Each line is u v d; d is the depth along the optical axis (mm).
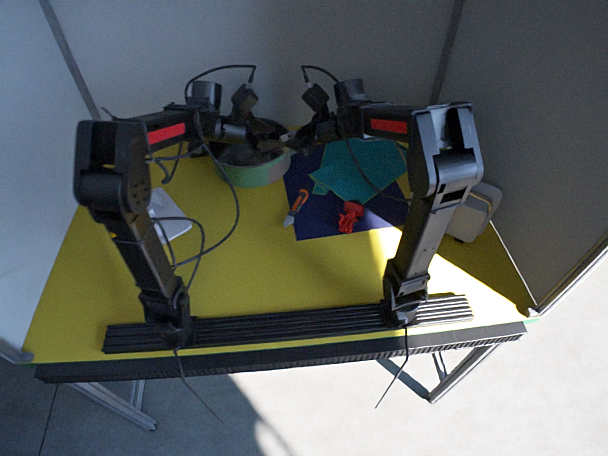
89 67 1007
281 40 1012
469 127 450
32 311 773
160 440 1289
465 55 976
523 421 1298
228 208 987
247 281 832
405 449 1258
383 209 970
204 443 1284
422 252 572
